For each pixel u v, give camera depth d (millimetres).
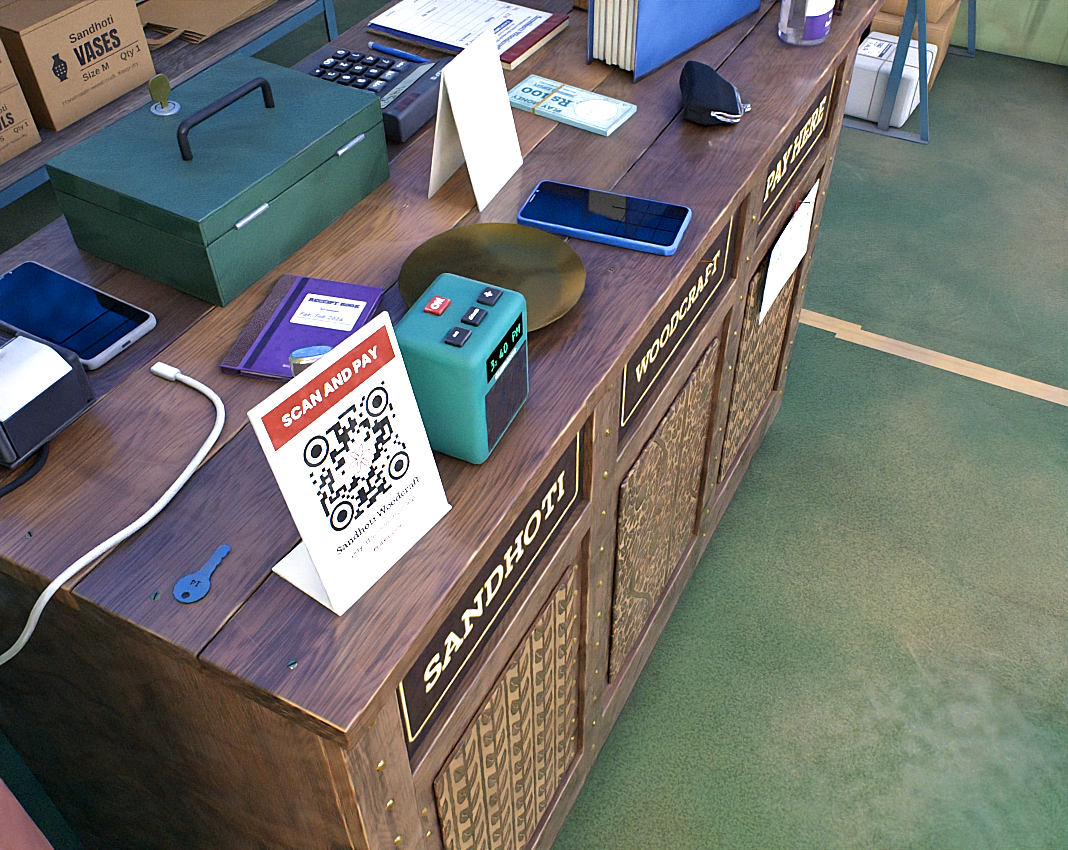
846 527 1851
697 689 1619
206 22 2637
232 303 929
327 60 1227
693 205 1041
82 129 2290
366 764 728
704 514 1616
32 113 2281
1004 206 2579
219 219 882
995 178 2670
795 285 1713
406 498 716
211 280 905
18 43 2152
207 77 1042
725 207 1039
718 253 1196
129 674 798
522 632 959
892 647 1674
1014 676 1637
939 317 2272
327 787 744
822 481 1929
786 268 1516
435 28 1305
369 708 648
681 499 1434
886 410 2065
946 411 2062
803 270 1697
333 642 674
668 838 1454
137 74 2418
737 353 1479
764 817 1475
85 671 848
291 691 649
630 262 973
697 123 1158
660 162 1100
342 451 656
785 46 1290
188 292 937
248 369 853
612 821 1471
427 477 729
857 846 1447
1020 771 1526
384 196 1055
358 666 661
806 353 2190
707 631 1694
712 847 1445
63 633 812
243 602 699
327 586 676
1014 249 2450
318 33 3296
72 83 2274
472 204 1044
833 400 2086
